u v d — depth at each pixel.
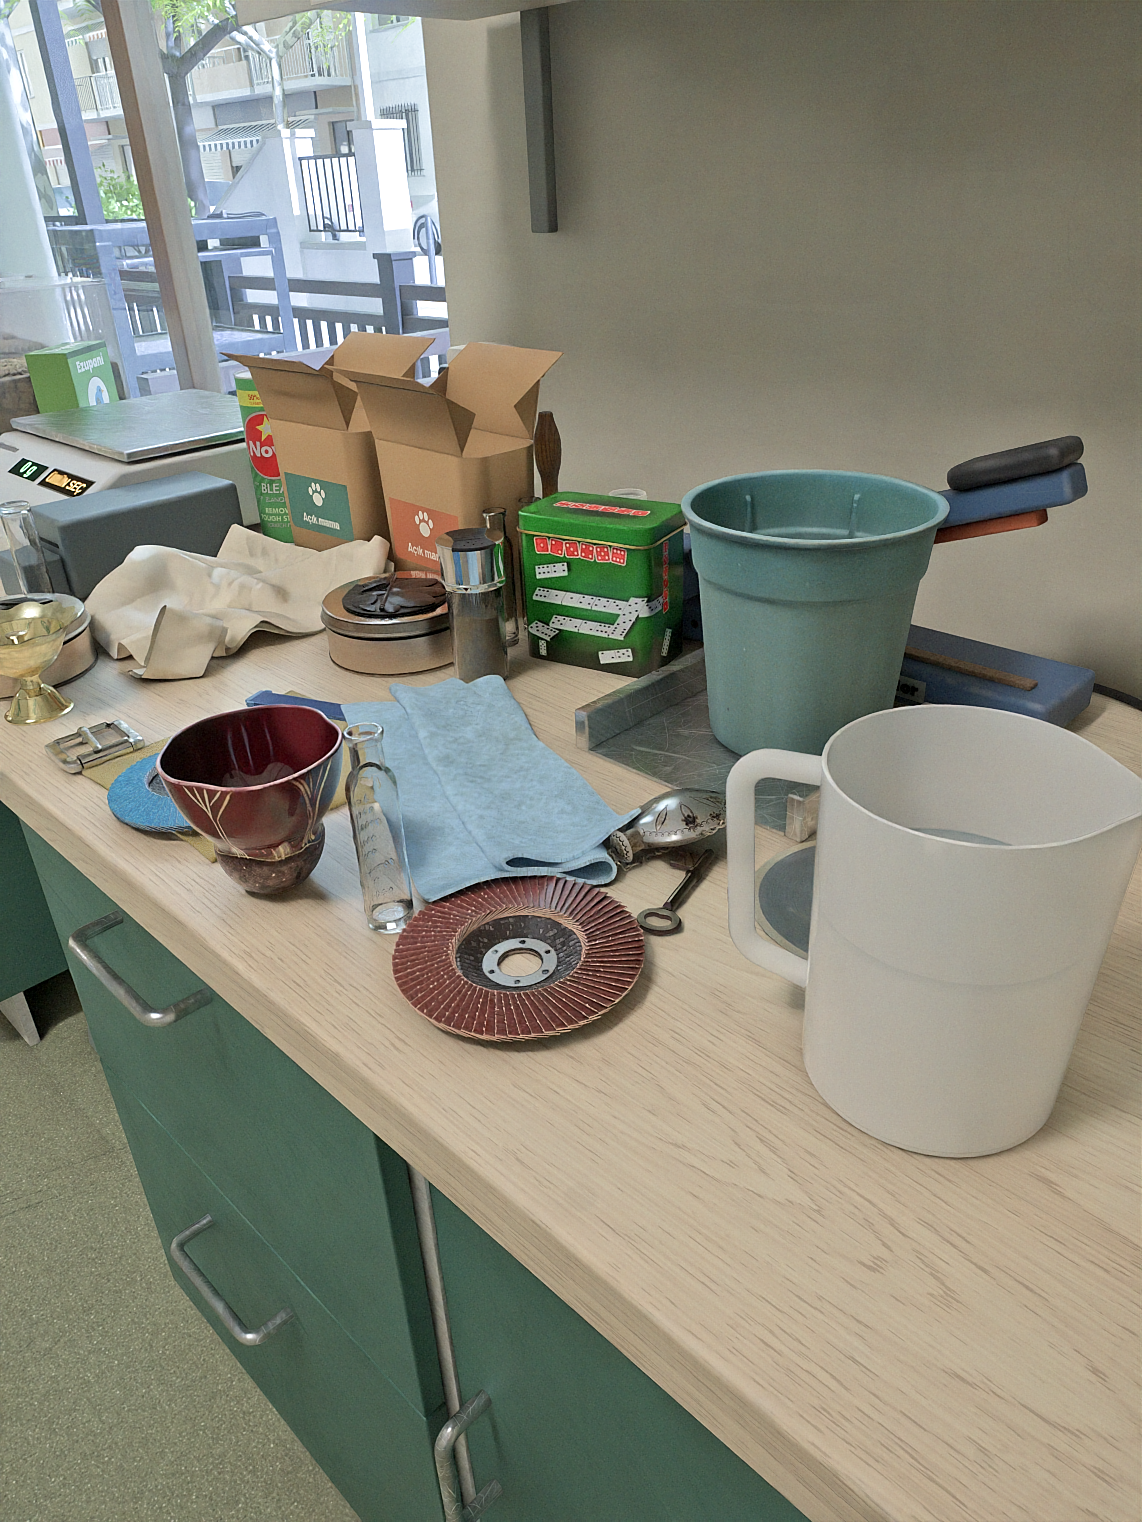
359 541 1.000
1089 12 0.671
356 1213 0.649
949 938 0.373
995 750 0.445
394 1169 0.602
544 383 1.118
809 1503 0.342
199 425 1.212
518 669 0.861
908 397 0.845
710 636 0.693
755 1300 0.374
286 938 0.564
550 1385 0.589
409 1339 0.667
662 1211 0.407
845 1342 0.359
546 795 0.666
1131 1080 0.455
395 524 0.970
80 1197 1.398
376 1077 0.474
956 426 0.827
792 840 0.627
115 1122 1.509
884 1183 0.414
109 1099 1.548
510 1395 0.638
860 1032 0.414
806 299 0.876
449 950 0.529
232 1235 0.900
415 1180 0.616
